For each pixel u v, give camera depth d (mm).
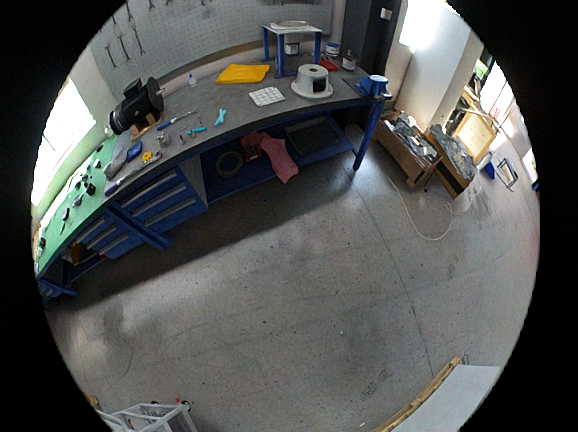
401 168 1793
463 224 1527
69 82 352
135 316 1247
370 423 897
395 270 1396
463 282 1286
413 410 799
